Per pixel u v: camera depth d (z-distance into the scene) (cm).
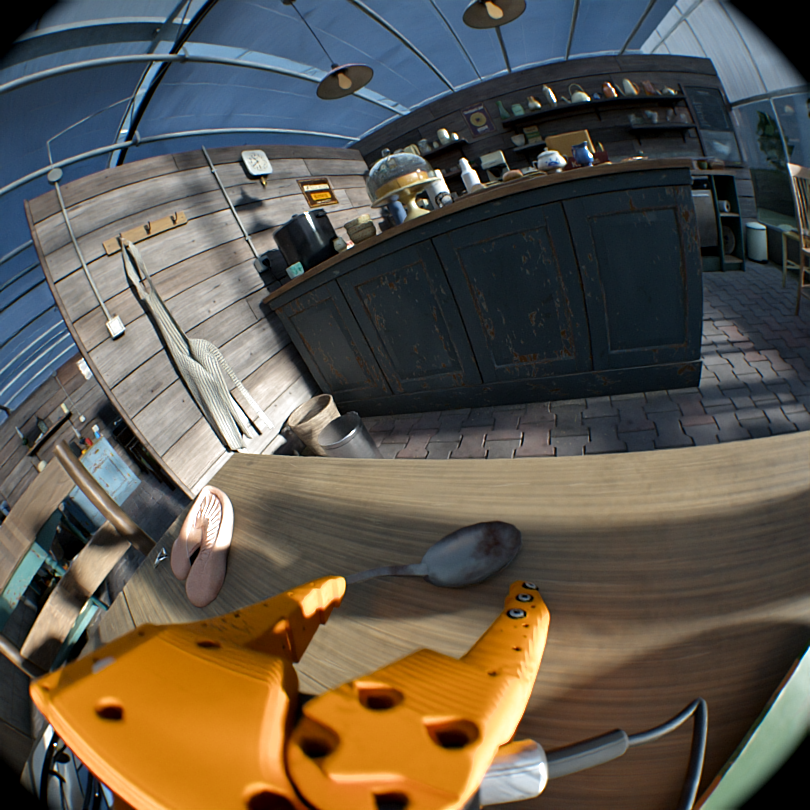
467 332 124.5
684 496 7.6
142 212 95.4
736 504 5.8
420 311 126.3
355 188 246.6
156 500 233.0
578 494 10.6
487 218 89.8
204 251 130.8
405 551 12.2
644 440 84.0
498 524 10.7
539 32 118.0
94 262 79.5
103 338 88.1
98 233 77.8
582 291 91.8
